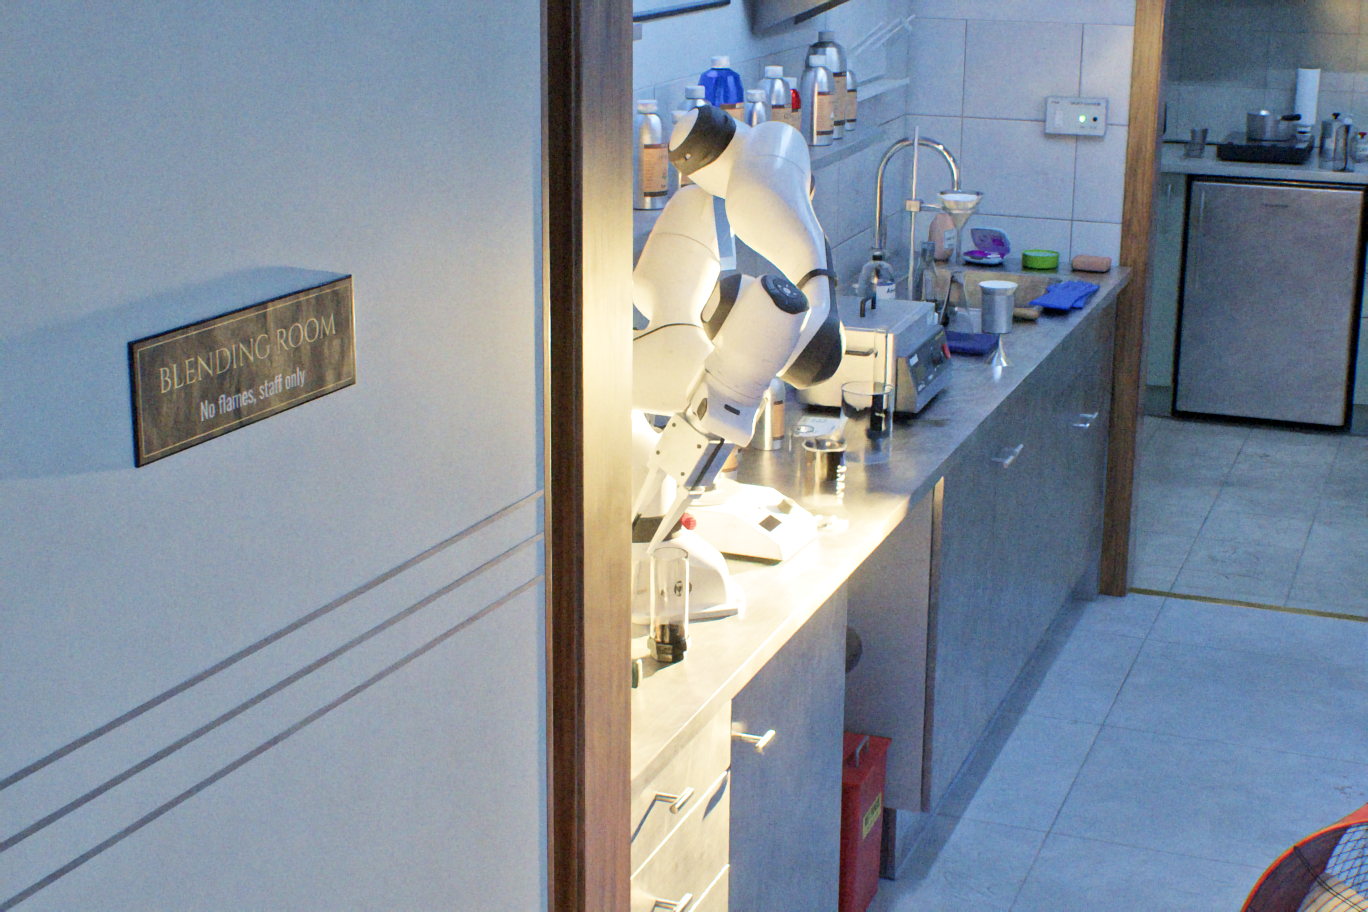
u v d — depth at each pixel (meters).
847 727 4.162
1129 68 5.472
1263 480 6.897
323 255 1.601
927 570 4.025
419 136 1.703
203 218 1.466
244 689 1.575
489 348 1.845
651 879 2.696
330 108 1.587
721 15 4.309
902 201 5.757
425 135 1.711
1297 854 2.911
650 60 3.980
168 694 1.492
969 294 5.478
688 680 2.775
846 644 3.649
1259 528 6.410
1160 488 6.800
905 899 4.134
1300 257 7.304
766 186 2.824
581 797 2.136
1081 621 5.625
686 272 2.985
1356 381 7.346
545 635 2.004
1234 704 5.092
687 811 2.800
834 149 4.441
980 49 5.593
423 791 1.831
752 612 3.023
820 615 3.293
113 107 1.369
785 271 2.848
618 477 2.134
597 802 2.169
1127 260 5.584
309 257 1.585
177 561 1.484
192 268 1.461
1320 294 7.311
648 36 3.959
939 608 4.044
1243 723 4.983
